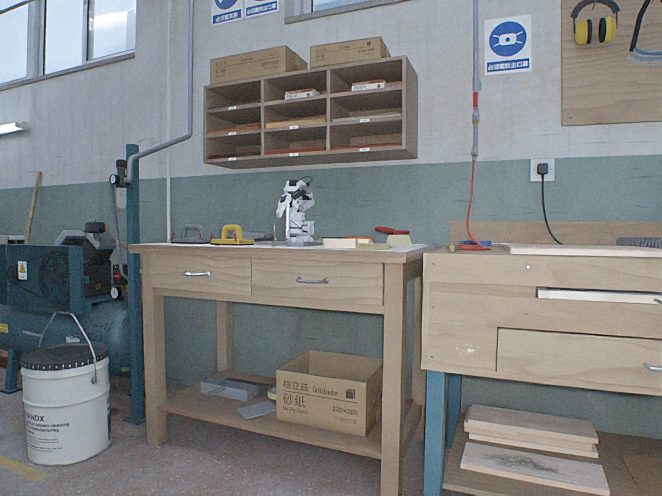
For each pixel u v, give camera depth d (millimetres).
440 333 1176
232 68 1903
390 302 1342
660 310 971
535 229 1647
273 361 2174
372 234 1943
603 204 1583
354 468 1608
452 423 1755
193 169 2318
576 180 1616
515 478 1258
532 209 1682
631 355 983
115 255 2576
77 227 2701
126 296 2099
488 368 1130
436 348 1182
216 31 2225
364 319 1975
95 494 1407
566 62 1593
